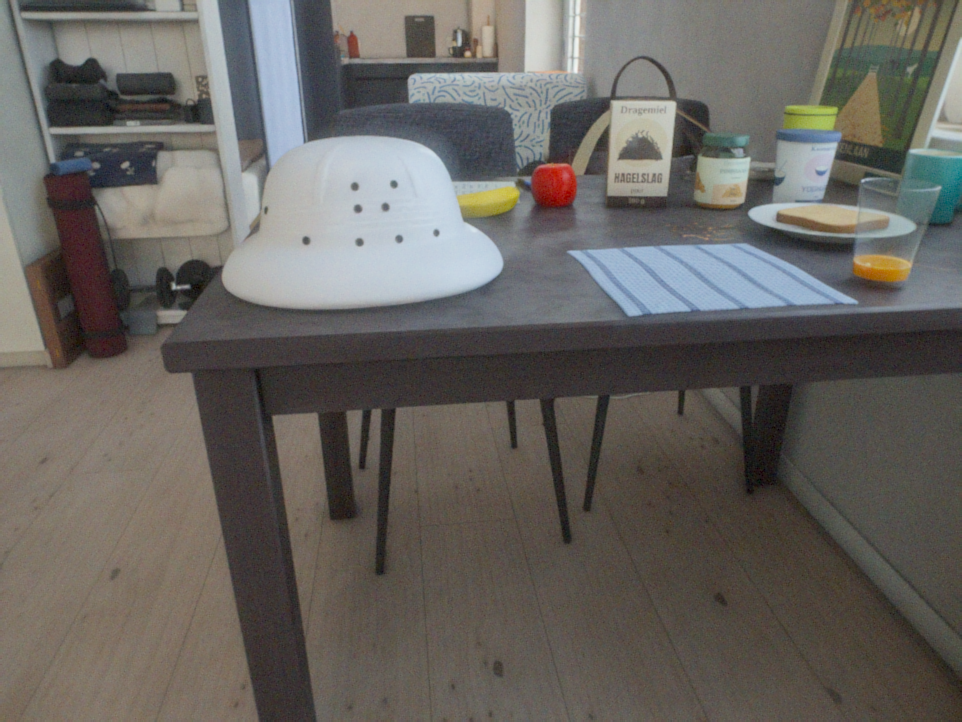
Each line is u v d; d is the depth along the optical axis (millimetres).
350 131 1524
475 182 1376
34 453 1914
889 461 1375
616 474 1805
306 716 846
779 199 1146
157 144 2561
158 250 2850
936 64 1155
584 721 1141
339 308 695
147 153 2494
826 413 1574
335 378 694
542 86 3141
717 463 1851
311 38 4775
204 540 1569
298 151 727
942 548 1248
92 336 2463
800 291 746
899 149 1227
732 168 1096
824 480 1597
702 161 1117
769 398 1654
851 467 1495
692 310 693
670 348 728
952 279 786
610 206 1153
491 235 984
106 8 2298
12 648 1287
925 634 1294
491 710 1161
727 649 1277
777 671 1231
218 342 630
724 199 1116
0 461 1877
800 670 1233
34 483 1780
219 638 1306
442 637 1306
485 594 1409
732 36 1908
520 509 1670
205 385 660
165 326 2797
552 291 754
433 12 6434
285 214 713
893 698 1179
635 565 1486
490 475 1804
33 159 2381
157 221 2550
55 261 2442
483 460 1870
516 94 3136
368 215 706
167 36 2555
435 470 1827
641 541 1559
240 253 749
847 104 1373
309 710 867
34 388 2285
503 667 1242
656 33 2450
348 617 1353
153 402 2190
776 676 1221
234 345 631
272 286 694
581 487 1752
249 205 3005
